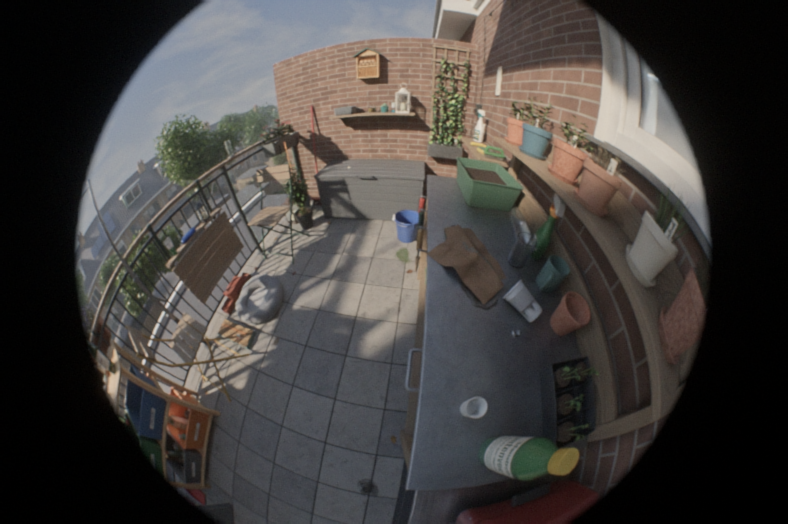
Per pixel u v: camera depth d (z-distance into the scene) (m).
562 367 0.267
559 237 0.506
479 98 1.340
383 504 0.448
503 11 0.365
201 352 0.977
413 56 1.218
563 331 0.346
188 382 0.747
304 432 0.762
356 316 1.362
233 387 0.864
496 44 0.691
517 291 0.406
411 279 1.593
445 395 0.308
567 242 0.495
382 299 1.461
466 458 0.209
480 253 0.537
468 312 0.438
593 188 0.246
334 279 1.595
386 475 0.606
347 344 1.205
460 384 0.321
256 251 1.839
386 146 1.997
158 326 0.973
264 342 1.158
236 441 0.579
